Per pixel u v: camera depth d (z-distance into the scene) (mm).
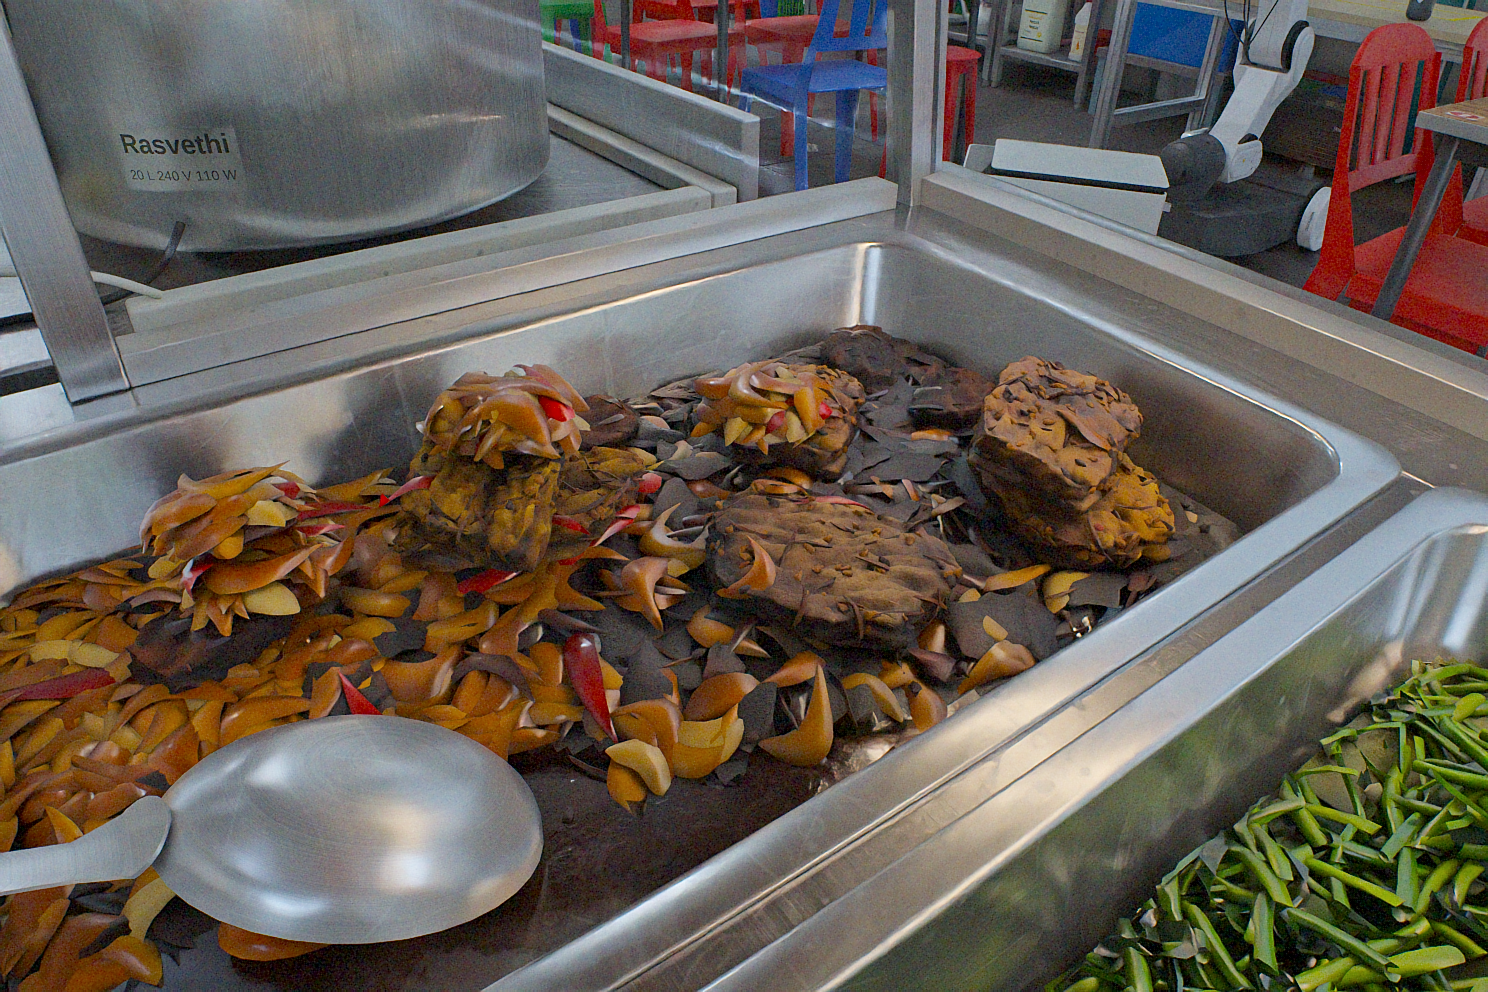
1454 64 3757
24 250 360
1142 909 270
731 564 362
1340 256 1711
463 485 367
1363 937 258
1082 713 270
